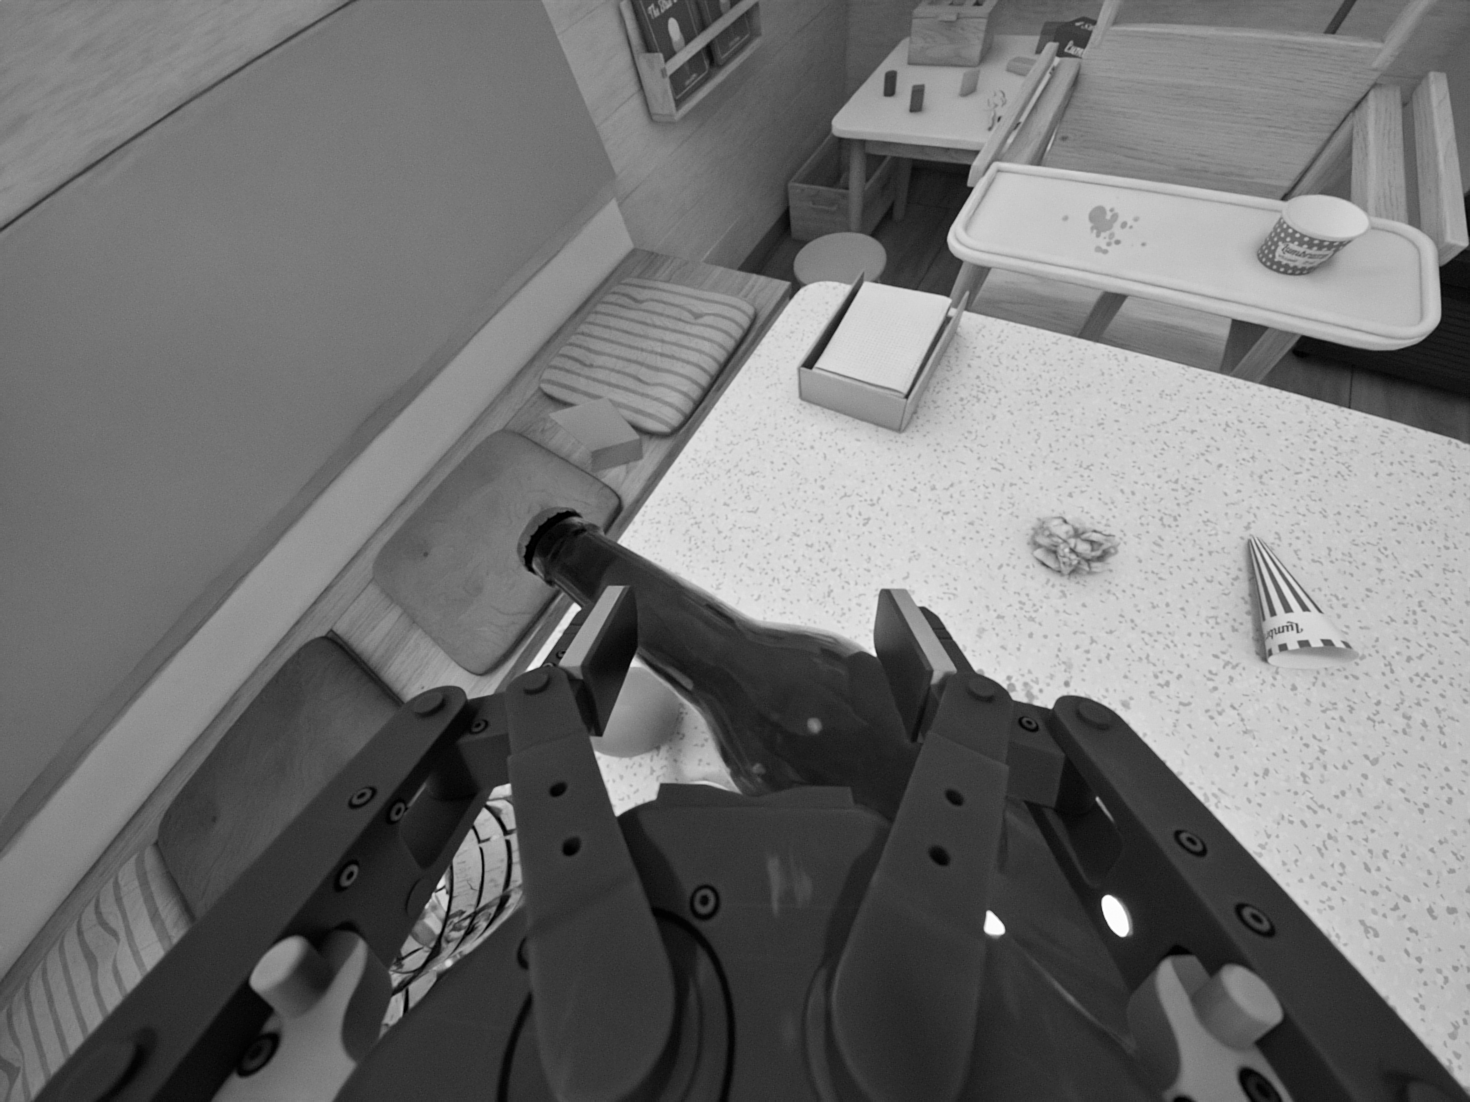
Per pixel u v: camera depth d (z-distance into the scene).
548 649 0.356
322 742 0.631
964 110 1.015
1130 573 0.300
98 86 0.428
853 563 0.340
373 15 0.548
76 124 0.427
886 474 0.367
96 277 0.454
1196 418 0.338
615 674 0.111
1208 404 0.341
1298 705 0.251
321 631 0.769
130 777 0.662
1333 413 0.320
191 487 0.582
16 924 0.601
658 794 0.066
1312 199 0.331
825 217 1.566
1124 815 0.062
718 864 0.056
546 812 0.056
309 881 0.053
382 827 0.062
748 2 1.009
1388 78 0.999
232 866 0.576
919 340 0.375
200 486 0.589
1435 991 0.192
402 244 0.675
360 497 0.798
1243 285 0.349
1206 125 0.541
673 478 0.405
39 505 0.478
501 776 0.084
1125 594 0.295
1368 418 0.313
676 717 0.290
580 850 0.052
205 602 0.663
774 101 1.355
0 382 0.427
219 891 0.564
